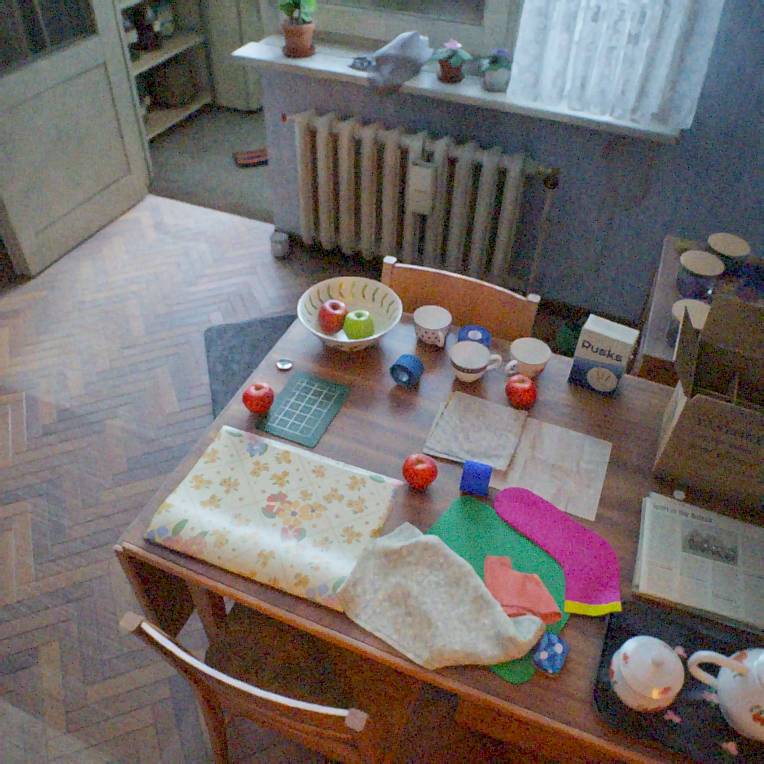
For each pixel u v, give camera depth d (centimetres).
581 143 234.4
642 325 180.6
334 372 147.0
